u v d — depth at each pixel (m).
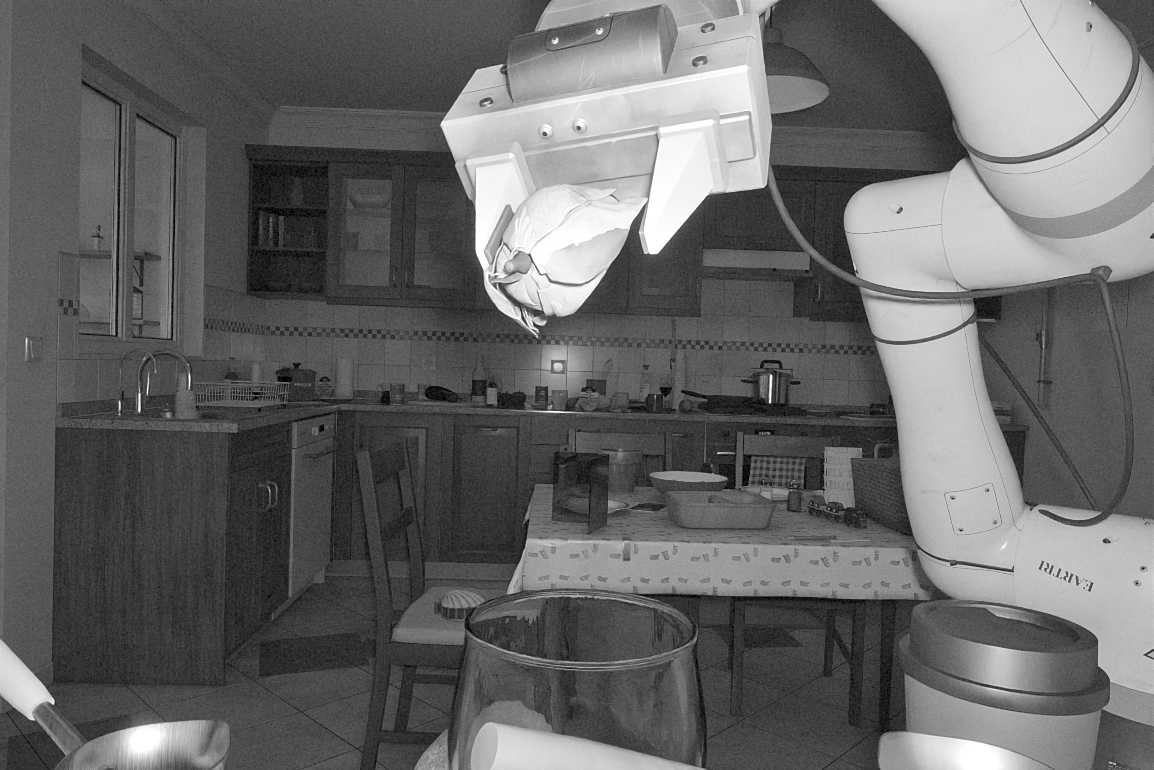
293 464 3.403
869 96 4.048
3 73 2.433
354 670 2.915
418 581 2.372
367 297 4.312
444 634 1.987
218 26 3.444
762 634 3.460
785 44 3.438
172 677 2.735
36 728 2.392
